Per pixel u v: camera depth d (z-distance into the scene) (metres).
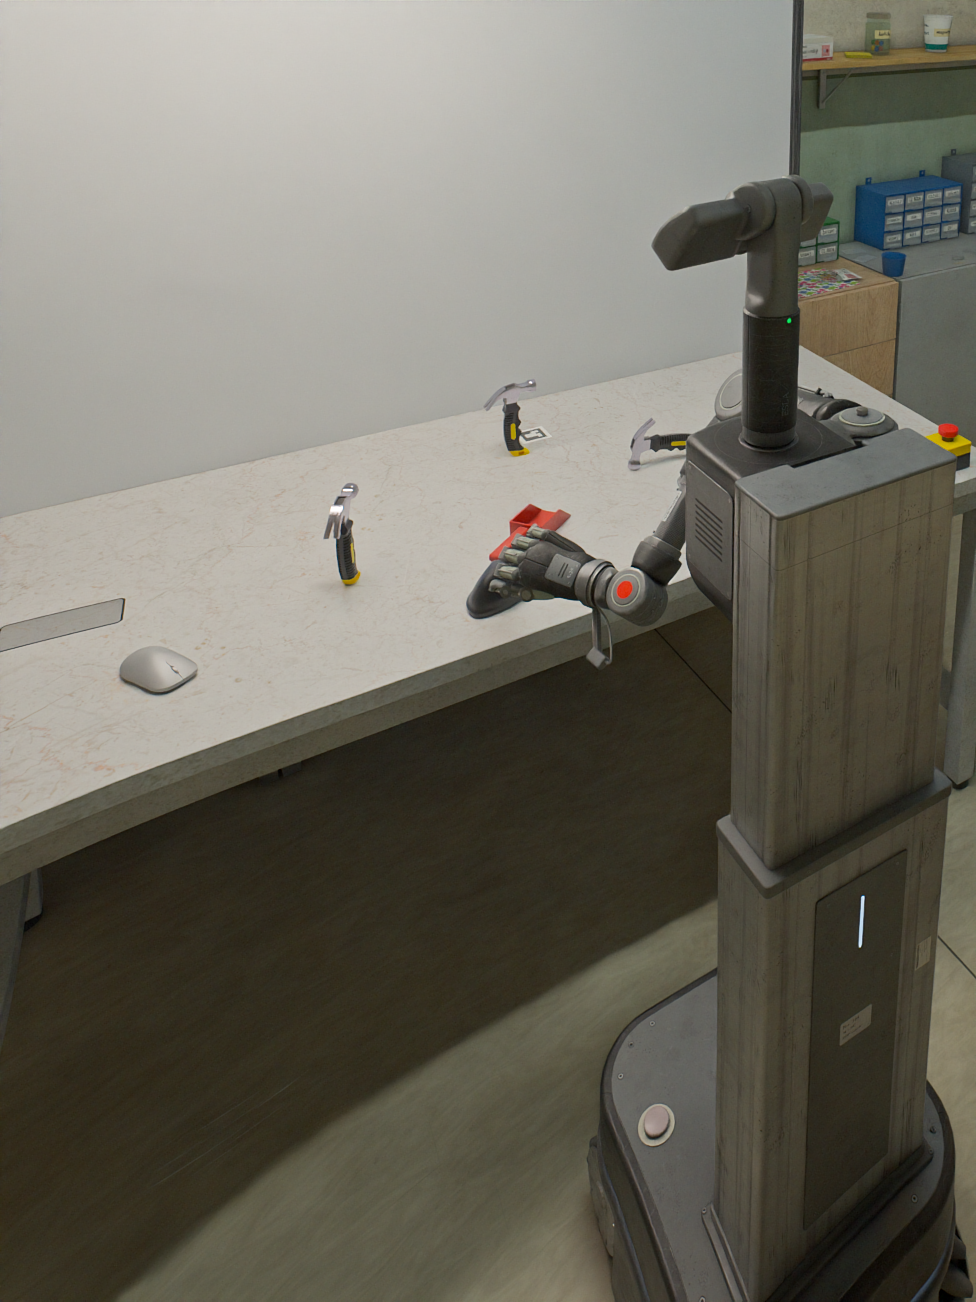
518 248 2.265
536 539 1.543
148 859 2.142
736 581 1.109
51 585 1.683
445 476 2.037
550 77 2.208
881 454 1.147
